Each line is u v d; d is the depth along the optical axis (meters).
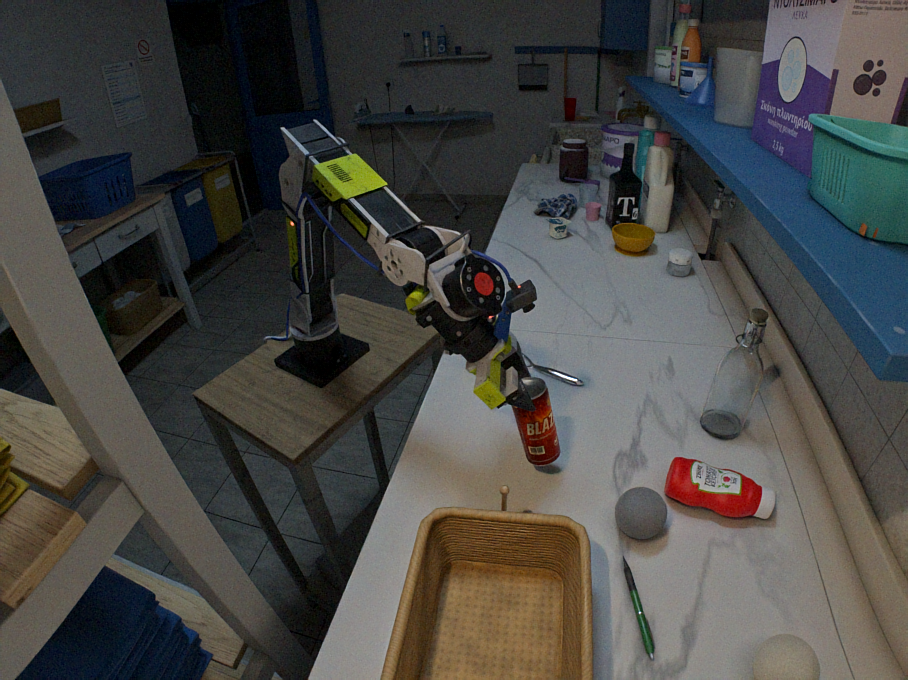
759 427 0.740
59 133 2.295
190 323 2.810
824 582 0.496
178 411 2.194
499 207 4.344
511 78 3.820
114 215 2.149
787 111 0.578
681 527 0.602
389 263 0.572
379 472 1.515
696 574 0.540
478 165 4.316
